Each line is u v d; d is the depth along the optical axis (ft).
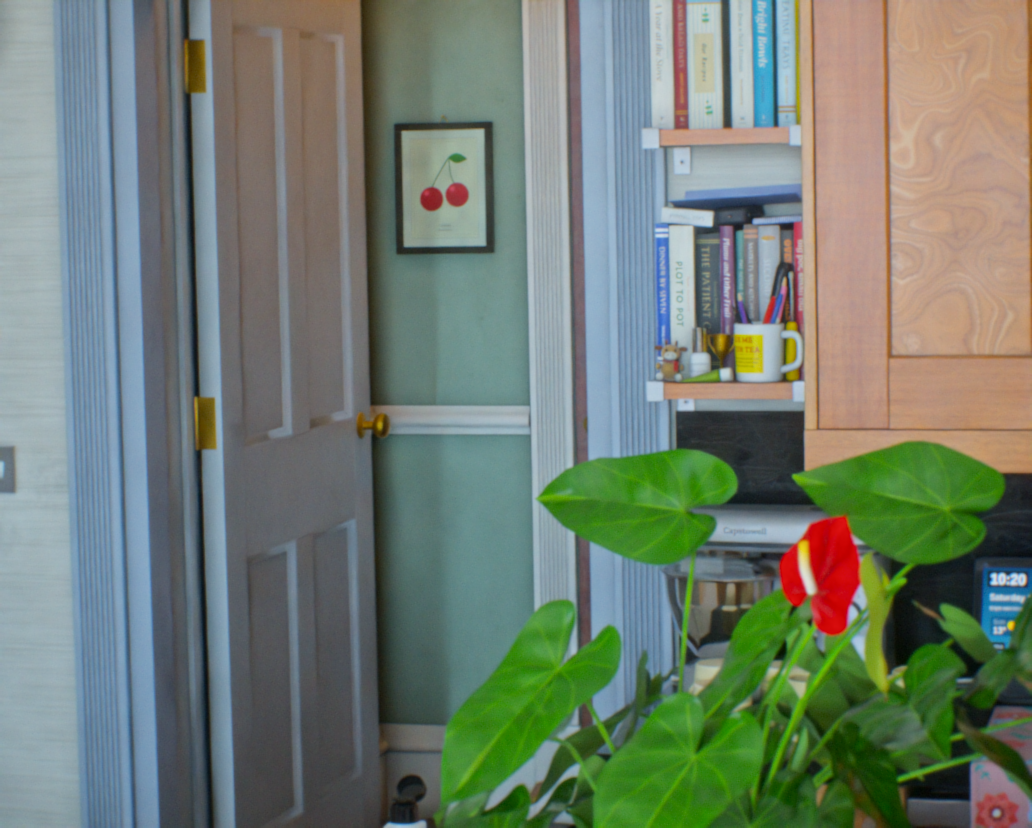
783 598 7.761
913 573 15.528
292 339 18.802
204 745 17.794
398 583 22.244
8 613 17.013
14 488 16.907
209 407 17.646
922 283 14.352
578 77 21.474
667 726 7.151
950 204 14.282
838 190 14.396
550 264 21.635
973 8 14.167
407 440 22.124
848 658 8.238
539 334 21.706
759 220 14.981
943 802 13.511
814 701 8.483
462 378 21.966
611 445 15.956
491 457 21.961
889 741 7.418
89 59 16.503
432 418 21.964
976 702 7.380
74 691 16.946
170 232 17.236
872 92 14.309
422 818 22.252
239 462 17.913
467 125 21.719
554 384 21.721
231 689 17.793
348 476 19.853
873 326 14.410
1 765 17.114
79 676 16.851
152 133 16.772
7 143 16.753
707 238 15.162
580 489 8.628
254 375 18.276
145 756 16.850
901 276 14.376
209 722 18.717
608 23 15.693
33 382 16.841
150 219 16.745
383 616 22.299
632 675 15.994
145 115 16.664
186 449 17.405
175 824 17.128
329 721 19.628
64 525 16.869
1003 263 14.239
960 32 14.194
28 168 16.732
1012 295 14.241
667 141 14.877
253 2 18.106
